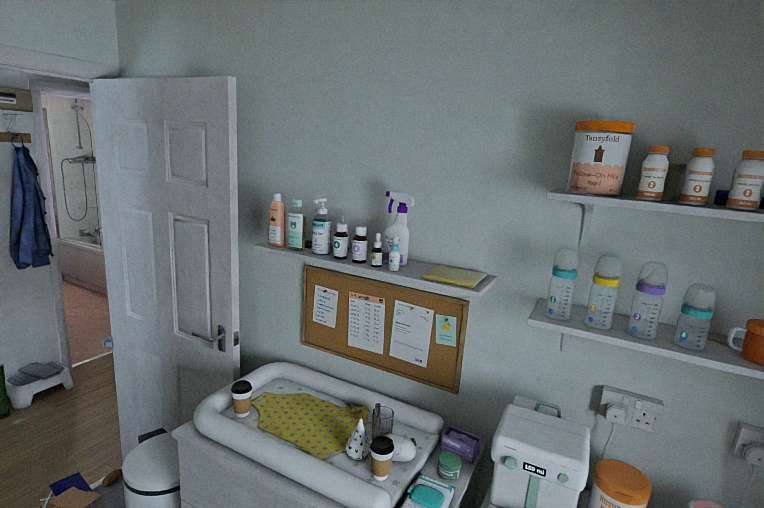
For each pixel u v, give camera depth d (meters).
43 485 2.232
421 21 1.297
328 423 1.415
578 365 1.264
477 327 1.389
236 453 1.301
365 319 1.568
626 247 1.152
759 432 1.061
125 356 2.145
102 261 4.645
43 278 3.042
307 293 1.673
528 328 1.313
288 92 1.564
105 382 3.175
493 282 1.290
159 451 1.676
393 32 1.343
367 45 1.390
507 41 1.197
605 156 0.992
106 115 1.875
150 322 1.993
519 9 1.169
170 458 1.644
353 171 1.498
